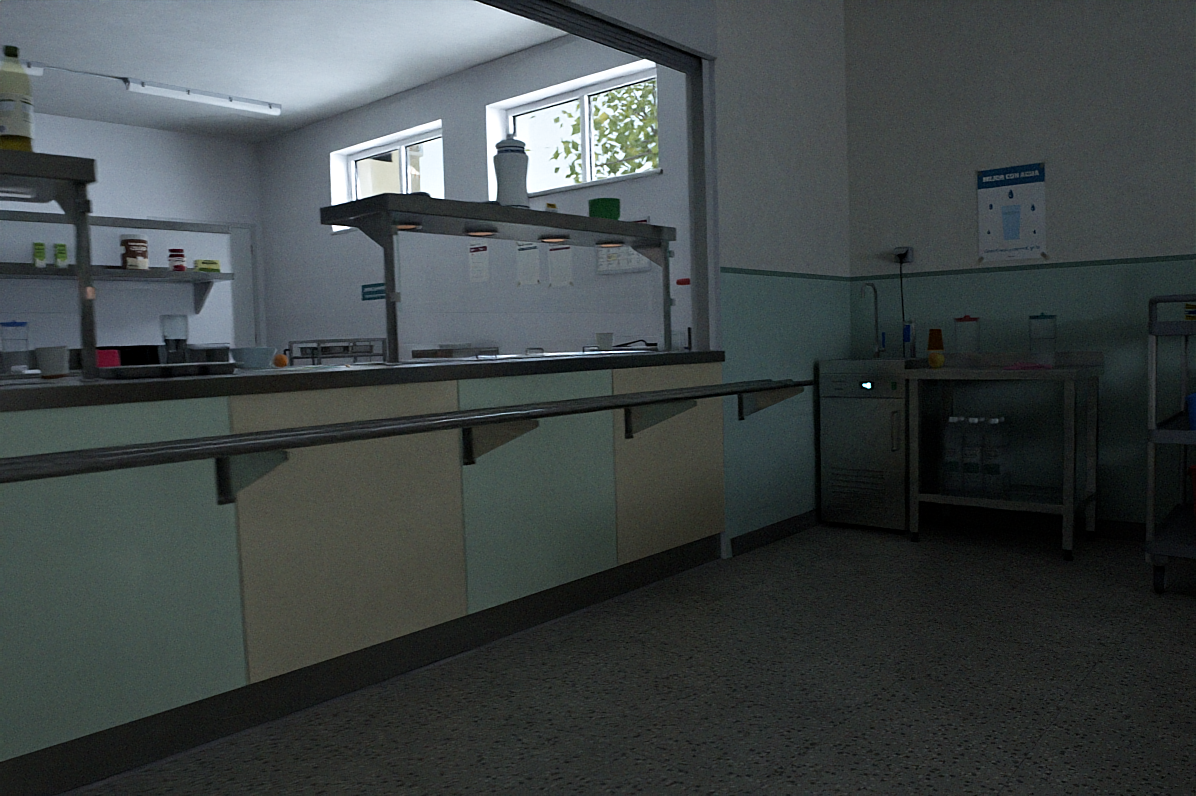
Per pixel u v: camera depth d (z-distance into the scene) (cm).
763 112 386.0
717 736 204.8
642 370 325.2
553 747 201.9
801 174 412.4
